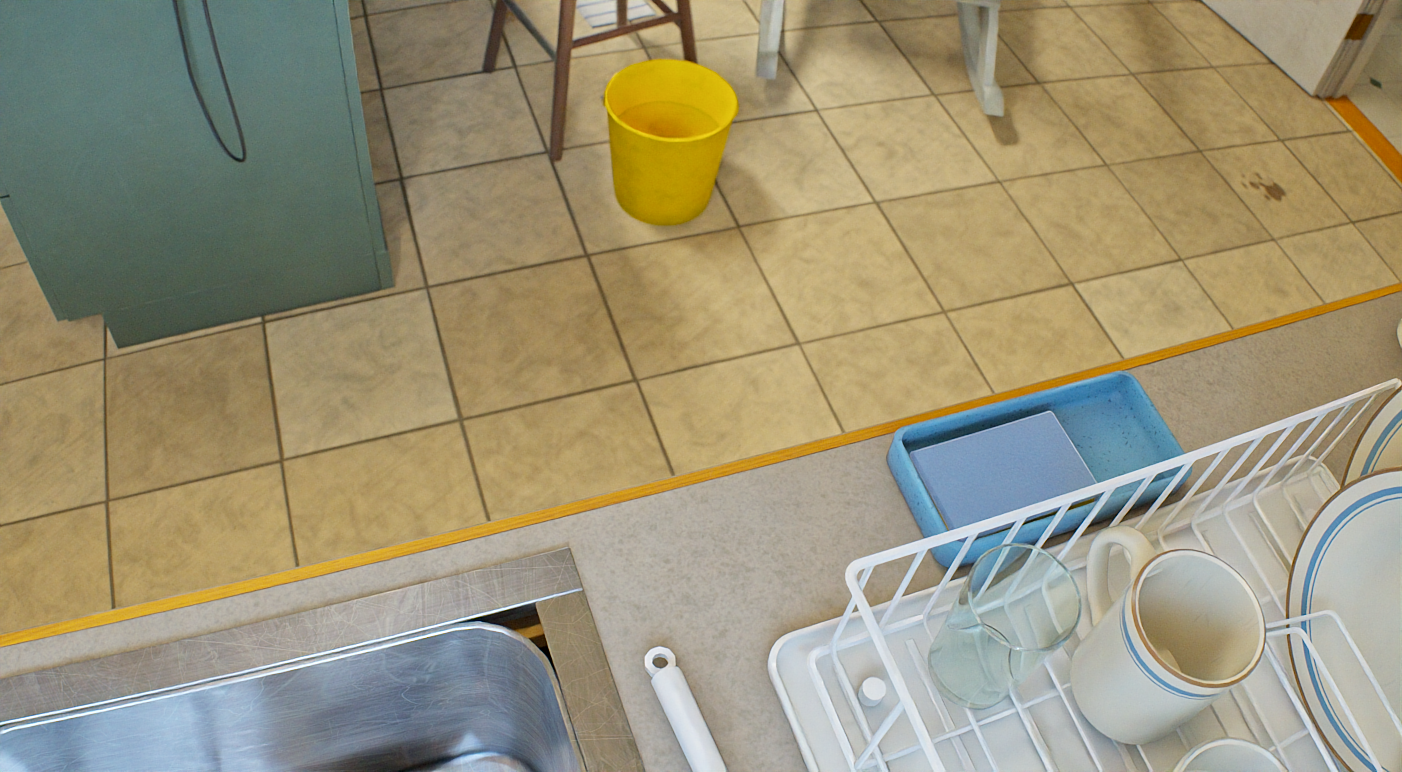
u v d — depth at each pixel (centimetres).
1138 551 55.7
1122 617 53.4
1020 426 70.3
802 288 205.3
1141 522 63.6
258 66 147.9
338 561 62.2
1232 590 54.7
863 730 58.7
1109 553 59.9
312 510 165.3
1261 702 62.0
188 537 159.4
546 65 239.6
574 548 64.7
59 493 160.6
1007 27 271.4
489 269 200.1
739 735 58.6
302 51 149.0
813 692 60.2
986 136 240.9
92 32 131.7
